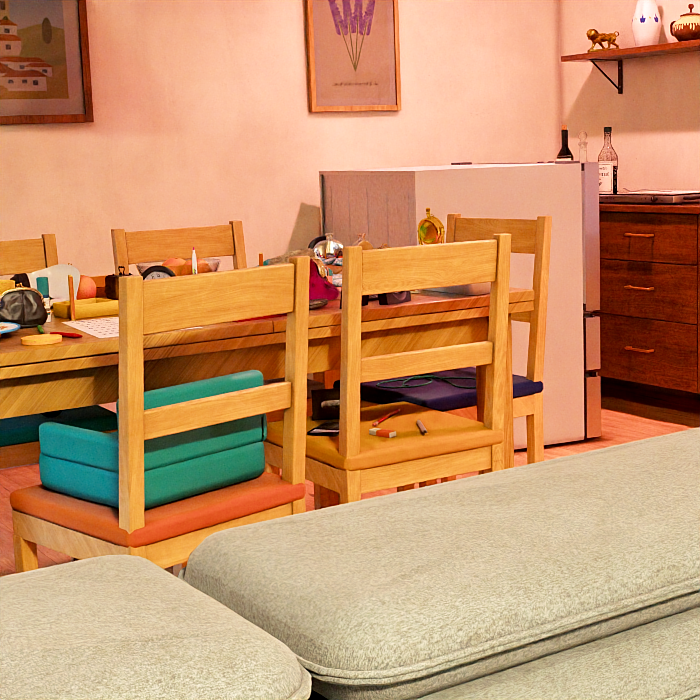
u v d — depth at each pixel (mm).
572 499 1020
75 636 783
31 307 2607
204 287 2140
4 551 3582
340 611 836
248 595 914
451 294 2910
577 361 4541
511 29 5601
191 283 2119
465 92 5501
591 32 5351
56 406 2394
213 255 3627
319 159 5140
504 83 5612
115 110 4647
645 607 932
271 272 2242
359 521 1007
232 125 4912
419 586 864
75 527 2231
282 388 2314
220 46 4848
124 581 897
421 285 2583
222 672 757
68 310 2743
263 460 2396
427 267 2581
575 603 894
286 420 2356
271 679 768
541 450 3338
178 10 4738
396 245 4433
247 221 4993
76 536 2240
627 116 5453
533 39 5674
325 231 5071
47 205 4547
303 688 785
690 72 5129
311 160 5120
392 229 4453
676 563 949
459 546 929
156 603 848
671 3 5170
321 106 5091
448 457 2708
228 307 2186
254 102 4953
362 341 2756
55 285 2961
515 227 3360
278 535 991
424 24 5346
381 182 4504
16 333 2537
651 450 1187
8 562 3481
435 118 5429
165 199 4793
